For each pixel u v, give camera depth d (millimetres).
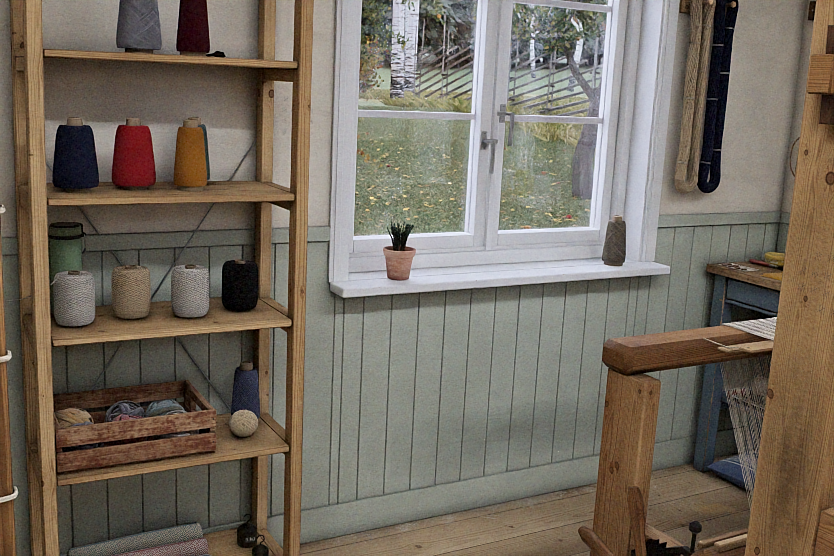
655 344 1941
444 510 3123
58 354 2421
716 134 3294
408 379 2959
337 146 2667
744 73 3394
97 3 2294
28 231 2274
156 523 2647
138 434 2265
